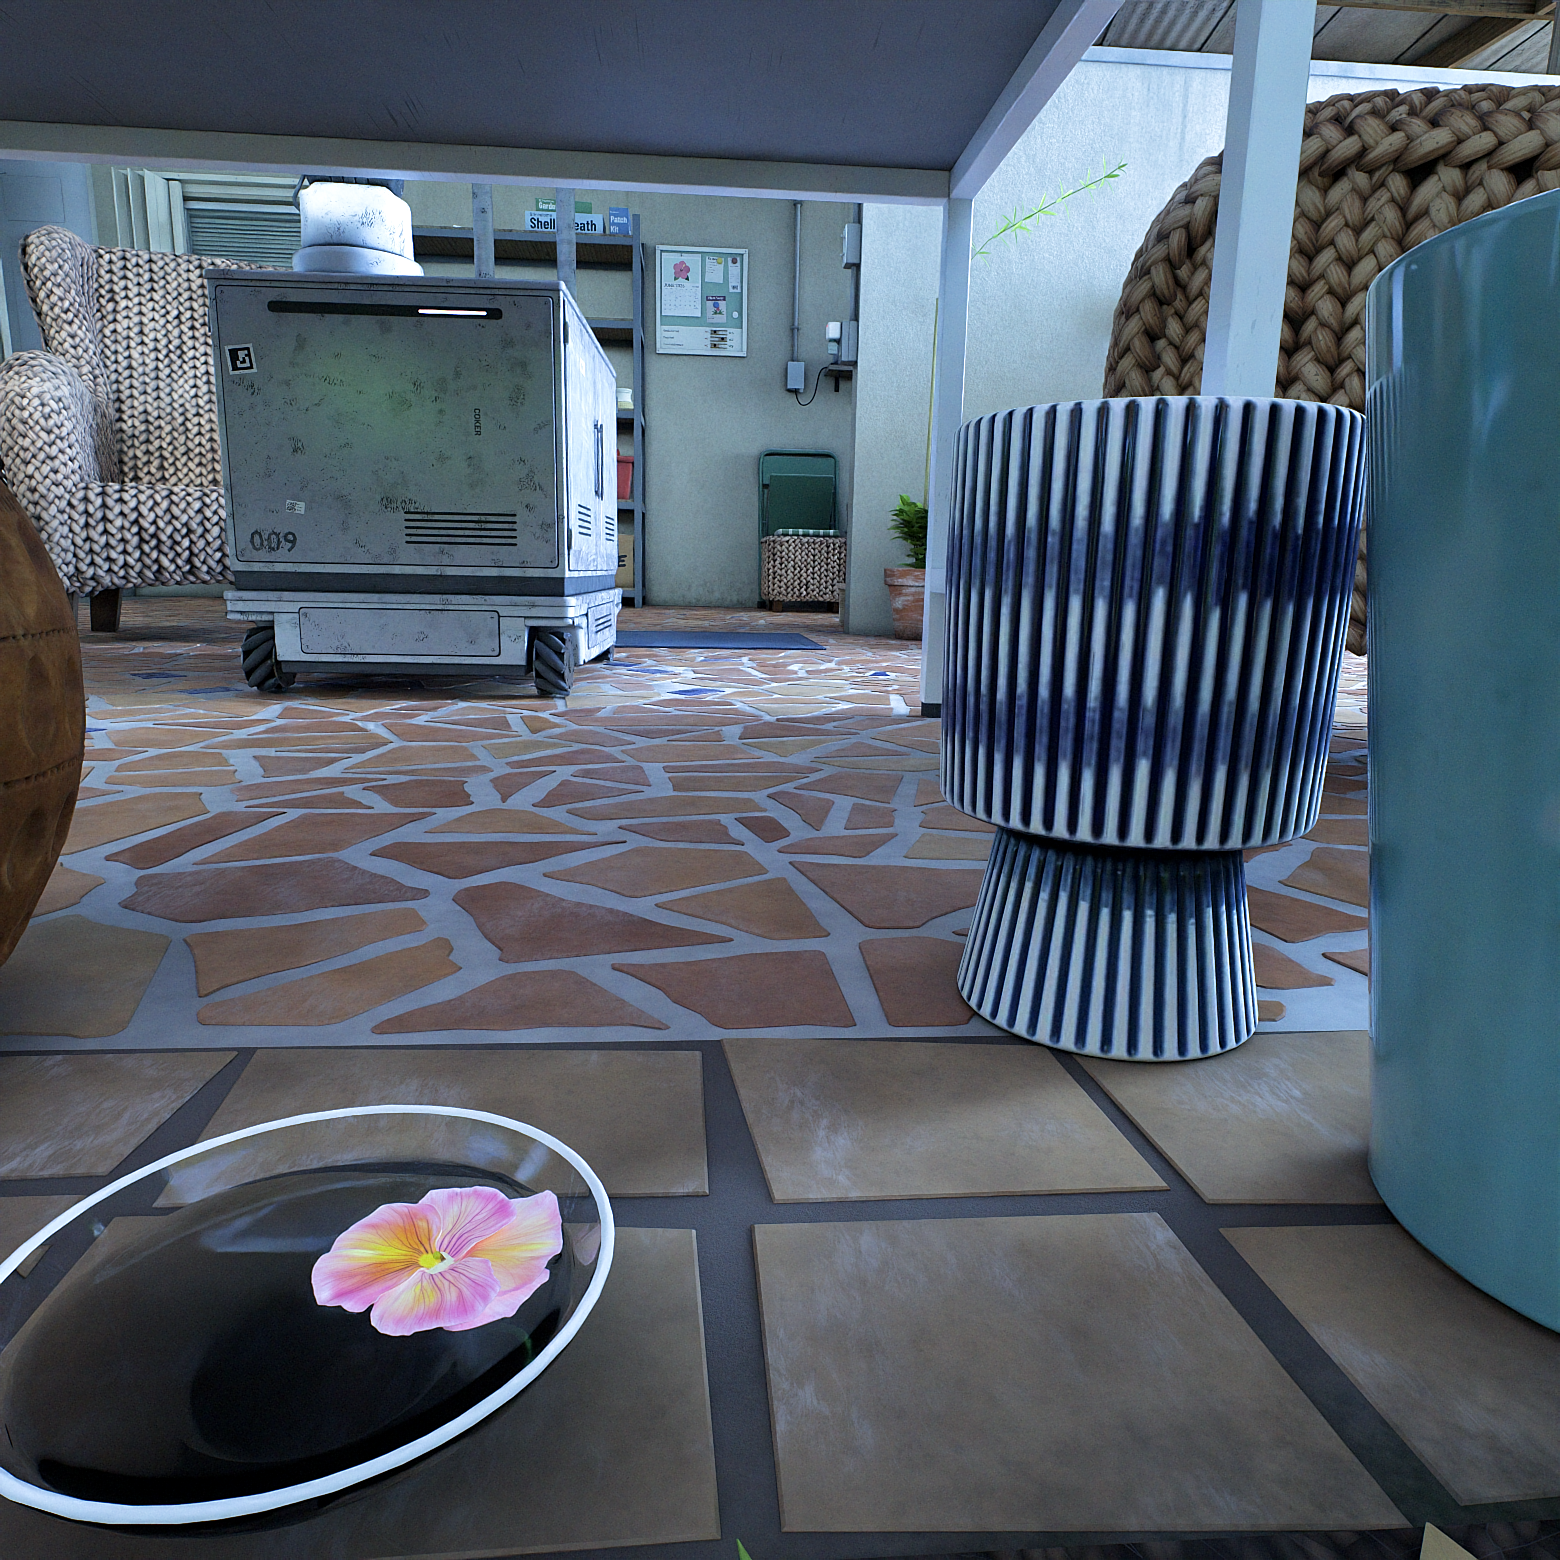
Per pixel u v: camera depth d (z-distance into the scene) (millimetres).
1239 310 666
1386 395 311
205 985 526
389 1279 263
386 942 594
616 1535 233
